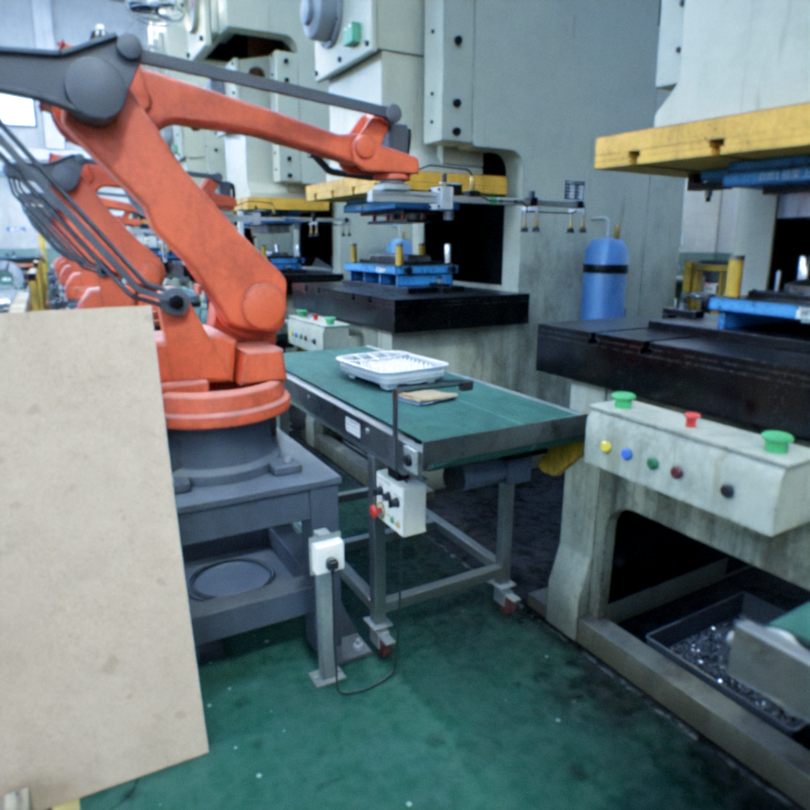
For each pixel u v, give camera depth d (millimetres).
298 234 6259
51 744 1482
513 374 3568
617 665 1986
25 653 1452
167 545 1603
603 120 3494
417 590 2124
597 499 2041
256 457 1956
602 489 2014
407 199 2268
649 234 3865
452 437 1603
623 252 3443
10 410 1427
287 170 5073
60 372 1475
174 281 7378
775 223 2200
